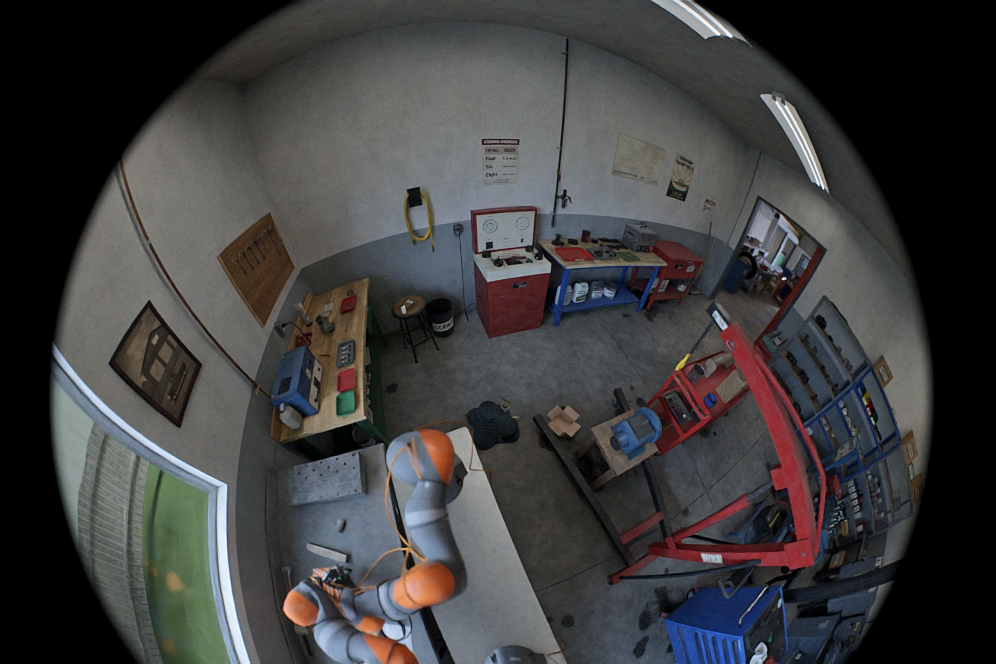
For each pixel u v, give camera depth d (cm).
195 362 60.4
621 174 190.1
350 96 75.0
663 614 119.1
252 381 102.7
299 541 91.4
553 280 308.2
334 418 129.9
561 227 243.3
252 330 110.3
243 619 40.9
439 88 93.5
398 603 54.4
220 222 64.9
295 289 172.0
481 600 85.1
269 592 65.3
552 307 292.9
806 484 38.6
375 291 243.1
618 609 136.8
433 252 230.5
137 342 24.6
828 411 146.6
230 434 80.8
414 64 67.2
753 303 386.1
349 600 58.6
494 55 70.9
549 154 166.5
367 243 196.2
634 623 127.5
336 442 199.1
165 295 37.5
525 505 188.7
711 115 91.1
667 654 102.9
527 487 196.5
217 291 75.1
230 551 55.4
